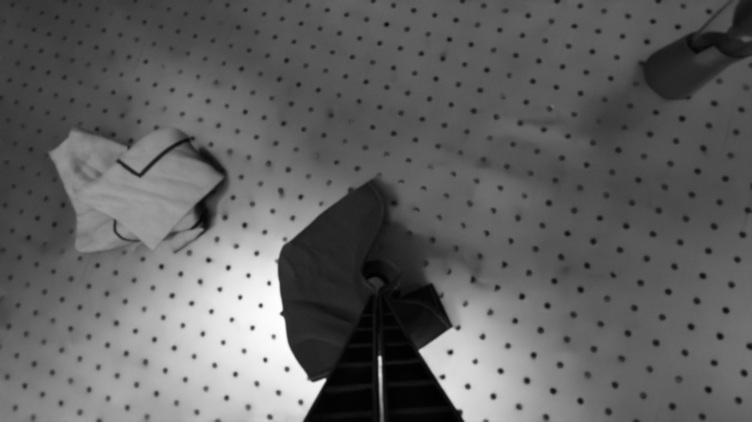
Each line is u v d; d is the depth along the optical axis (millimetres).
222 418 302
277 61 348
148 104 363
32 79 377
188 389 309
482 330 290
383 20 342
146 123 354
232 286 319
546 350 282
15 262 347
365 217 296
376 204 287
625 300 282
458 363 288
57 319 333
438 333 261
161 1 374
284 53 349
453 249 314
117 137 355
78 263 339
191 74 357
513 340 286
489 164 310
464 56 328
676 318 276
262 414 299
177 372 313
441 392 118
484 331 290
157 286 327
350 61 340
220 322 315
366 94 333
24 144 366
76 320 331
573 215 296
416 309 224
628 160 298
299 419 295
